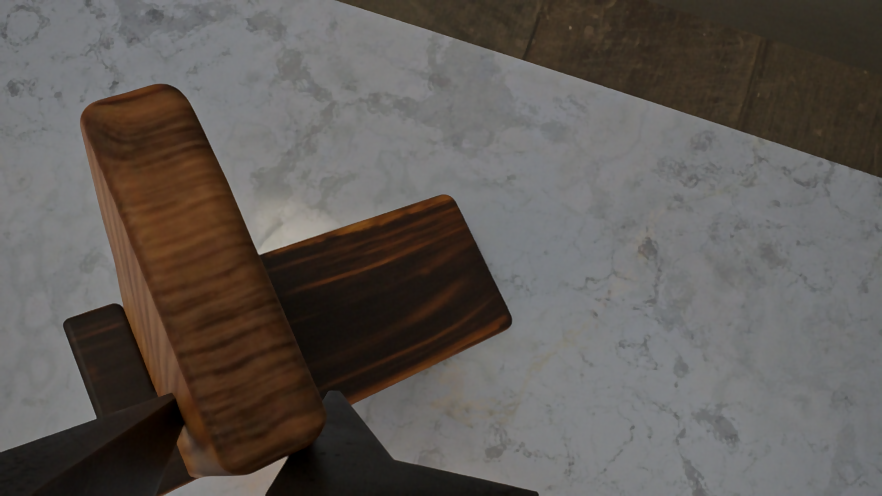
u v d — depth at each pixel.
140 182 0.099
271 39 0.329
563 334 0.303
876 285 0.303
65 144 0.323
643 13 0.328
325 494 0.084
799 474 0.291
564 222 0.311
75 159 0.322
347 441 0.105
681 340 0.301
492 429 0.297
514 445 0.296
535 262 0.308
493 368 0.301
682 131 0.317
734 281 0.305
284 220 0.314
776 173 0.313
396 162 0.318
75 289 0.311
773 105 0.319
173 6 0.333
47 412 0.302
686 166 0.314
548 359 0.301
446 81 0.324
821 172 0.312
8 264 0.314
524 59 0.325
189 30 0.331
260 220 0.315
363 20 0.330
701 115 0.319
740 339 0.301
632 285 0.306
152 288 0.097
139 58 0.329
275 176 0.318
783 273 0.305
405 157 0.318
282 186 0.317
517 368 0.301
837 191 0.311
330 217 0.314
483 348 0.303
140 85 0.327
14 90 0.328
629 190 0.313
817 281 0.304
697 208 0.311
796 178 0.312
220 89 0.326
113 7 0.334
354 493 0.084
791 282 0.304
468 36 0.328
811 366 0.298
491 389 0.300
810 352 0.299
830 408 0.295
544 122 0.319
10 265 0.314
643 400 0.297
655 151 0.316
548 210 0.312
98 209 0.317
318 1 0.332
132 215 0.098
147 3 0.334
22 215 0.318
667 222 0.310
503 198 0.314
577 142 0.317
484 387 0.300
